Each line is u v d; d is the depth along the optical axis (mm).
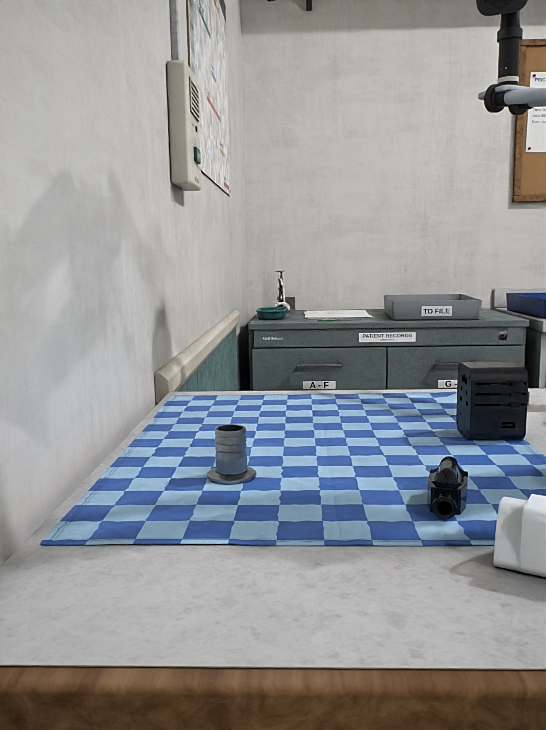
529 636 310
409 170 2419
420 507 469
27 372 481
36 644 311
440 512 444
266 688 280
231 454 525
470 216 2437
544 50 2325
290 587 360
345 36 2355
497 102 924
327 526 438
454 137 2395
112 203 705
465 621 324
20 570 385
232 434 523
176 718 282
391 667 289
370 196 2439
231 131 1979
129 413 766
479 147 2397
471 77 2361
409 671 288
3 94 446
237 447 526
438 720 278
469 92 2369
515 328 2000
